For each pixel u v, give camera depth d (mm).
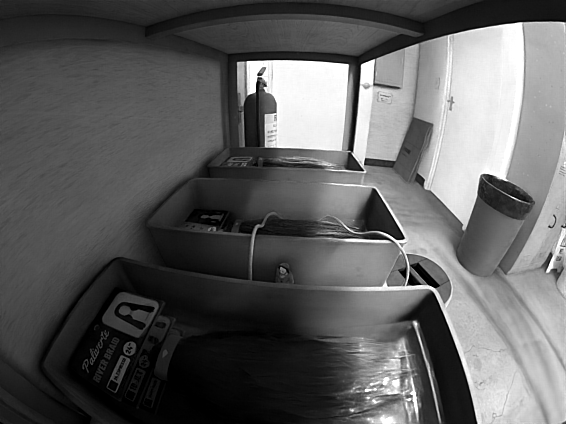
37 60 87
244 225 434
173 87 404
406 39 289
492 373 510
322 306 247
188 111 493
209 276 244
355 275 354
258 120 852
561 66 354
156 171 394
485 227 979
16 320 78
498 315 780
